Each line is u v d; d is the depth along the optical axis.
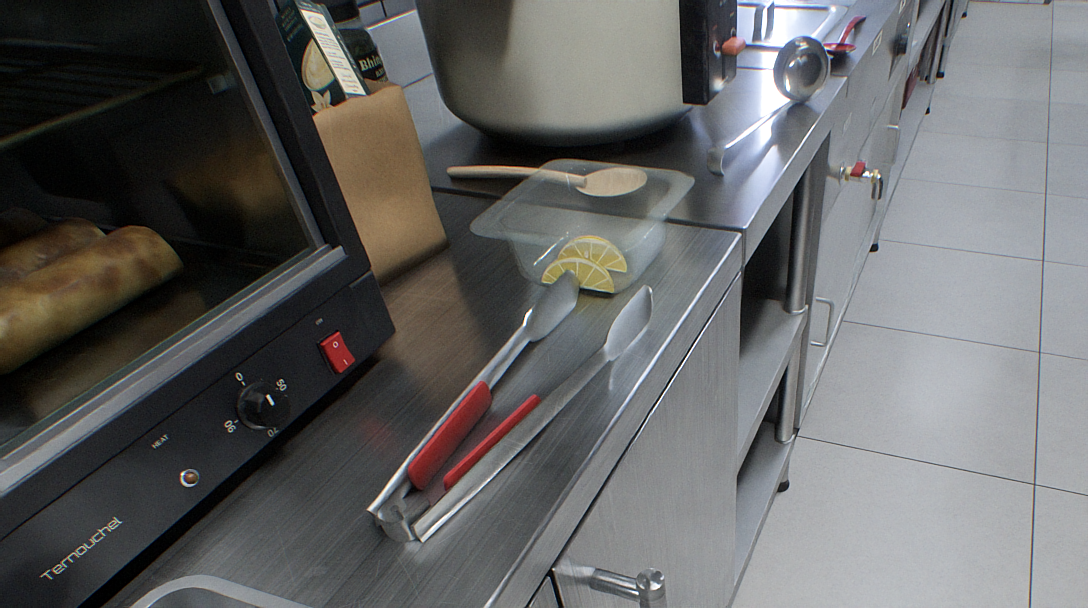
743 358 1.270
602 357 0.568
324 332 0.522
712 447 0.832
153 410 0.417
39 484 0.370
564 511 0.483
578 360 0.587
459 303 0.656
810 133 0.944
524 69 0.792
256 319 0.467
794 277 1.314
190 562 0.445
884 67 1.617
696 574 0.907
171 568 0.441
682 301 0.648
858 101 1.380
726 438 0.890
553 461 0.501
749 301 1.405
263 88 0.448
